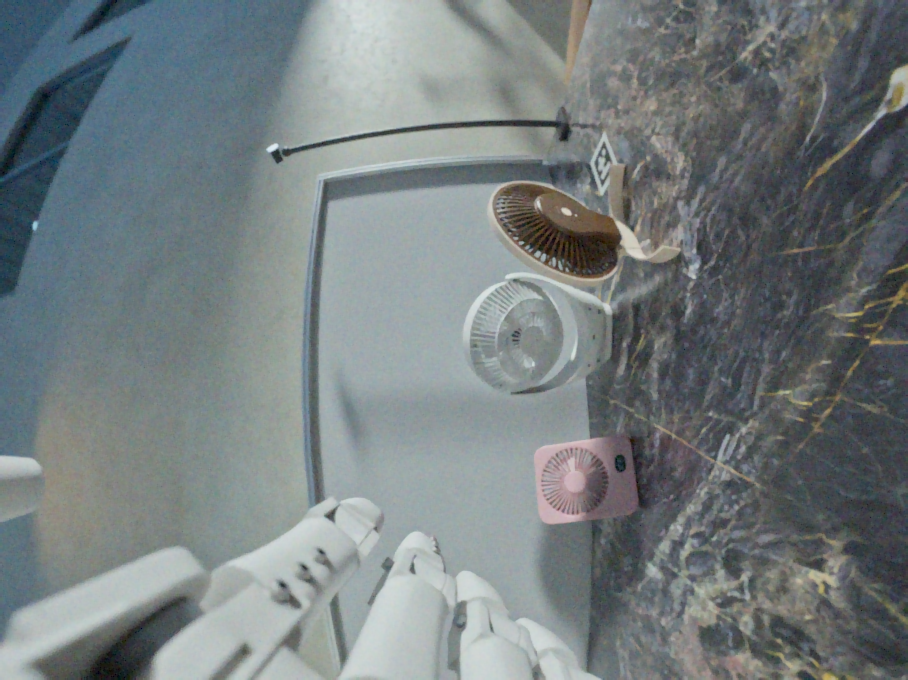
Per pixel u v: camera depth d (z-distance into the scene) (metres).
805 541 0.154
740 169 0.209
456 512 0.652
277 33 1.105
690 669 0.245
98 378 0.797
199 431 0.750
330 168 0.887
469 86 0.937
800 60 0.127
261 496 0.712
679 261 0.330
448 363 0.713
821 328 0.155
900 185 0.094
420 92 0.940
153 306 0.834
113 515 0.703
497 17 1.038
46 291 0.894
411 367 0.714
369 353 0.724
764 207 0.193
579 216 0.398
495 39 0.999
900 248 0.099
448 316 0.732
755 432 0.220
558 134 0.644
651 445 0.413
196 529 0.695
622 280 0.487
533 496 0.652
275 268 0.829
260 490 0.716
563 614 0.590
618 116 0.398
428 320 0.732
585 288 0.658
